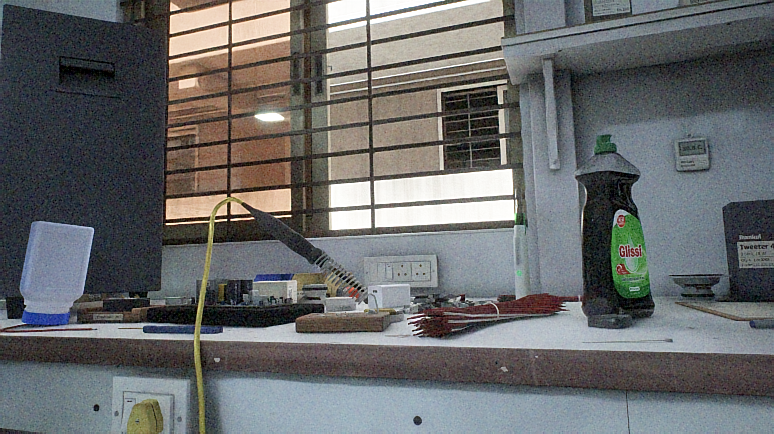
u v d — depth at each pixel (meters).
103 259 1.062
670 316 0.733
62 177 1.046
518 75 1.278
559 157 1.211
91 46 1.096
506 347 0.492
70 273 0.849
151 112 1.134
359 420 0.537
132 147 1.110
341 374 0.537
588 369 0.458
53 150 1.044
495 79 1.377
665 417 0.445
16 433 1.257
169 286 1.658
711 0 1.042
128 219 1.090
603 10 1.120
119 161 1.095
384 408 0.530
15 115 1.022
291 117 1.619
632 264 0.719
